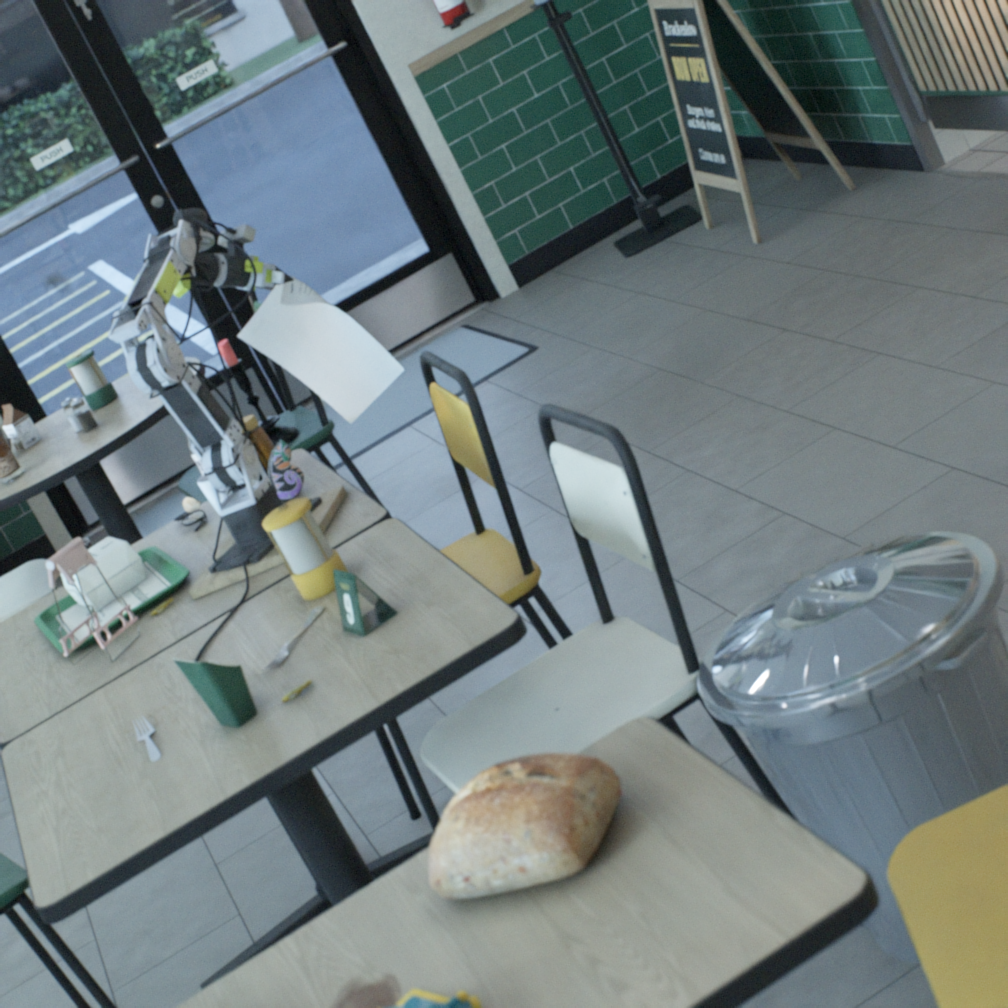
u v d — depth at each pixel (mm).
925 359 5427
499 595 3949
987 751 3004
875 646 2938
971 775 2997
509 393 6973
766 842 2108
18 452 5784
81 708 3521
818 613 3125
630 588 4996
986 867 2438
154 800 2993
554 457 3502
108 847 2916
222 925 4404
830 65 7218
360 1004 2199
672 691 3235
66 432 5712
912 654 2912
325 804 3293
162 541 4229
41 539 7850
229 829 4839
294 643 3309
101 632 3818
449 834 2267
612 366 6692
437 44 7981
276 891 4429
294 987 2301
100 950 4577
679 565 4980
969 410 4984
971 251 6028
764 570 4721
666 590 3223
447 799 4439
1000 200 6328
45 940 4764
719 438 5630
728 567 4832
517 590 3953
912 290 5967
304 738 2936
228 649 3434
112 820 3000
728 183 7244
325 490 4000
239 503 3777
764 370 5954
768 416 5602
